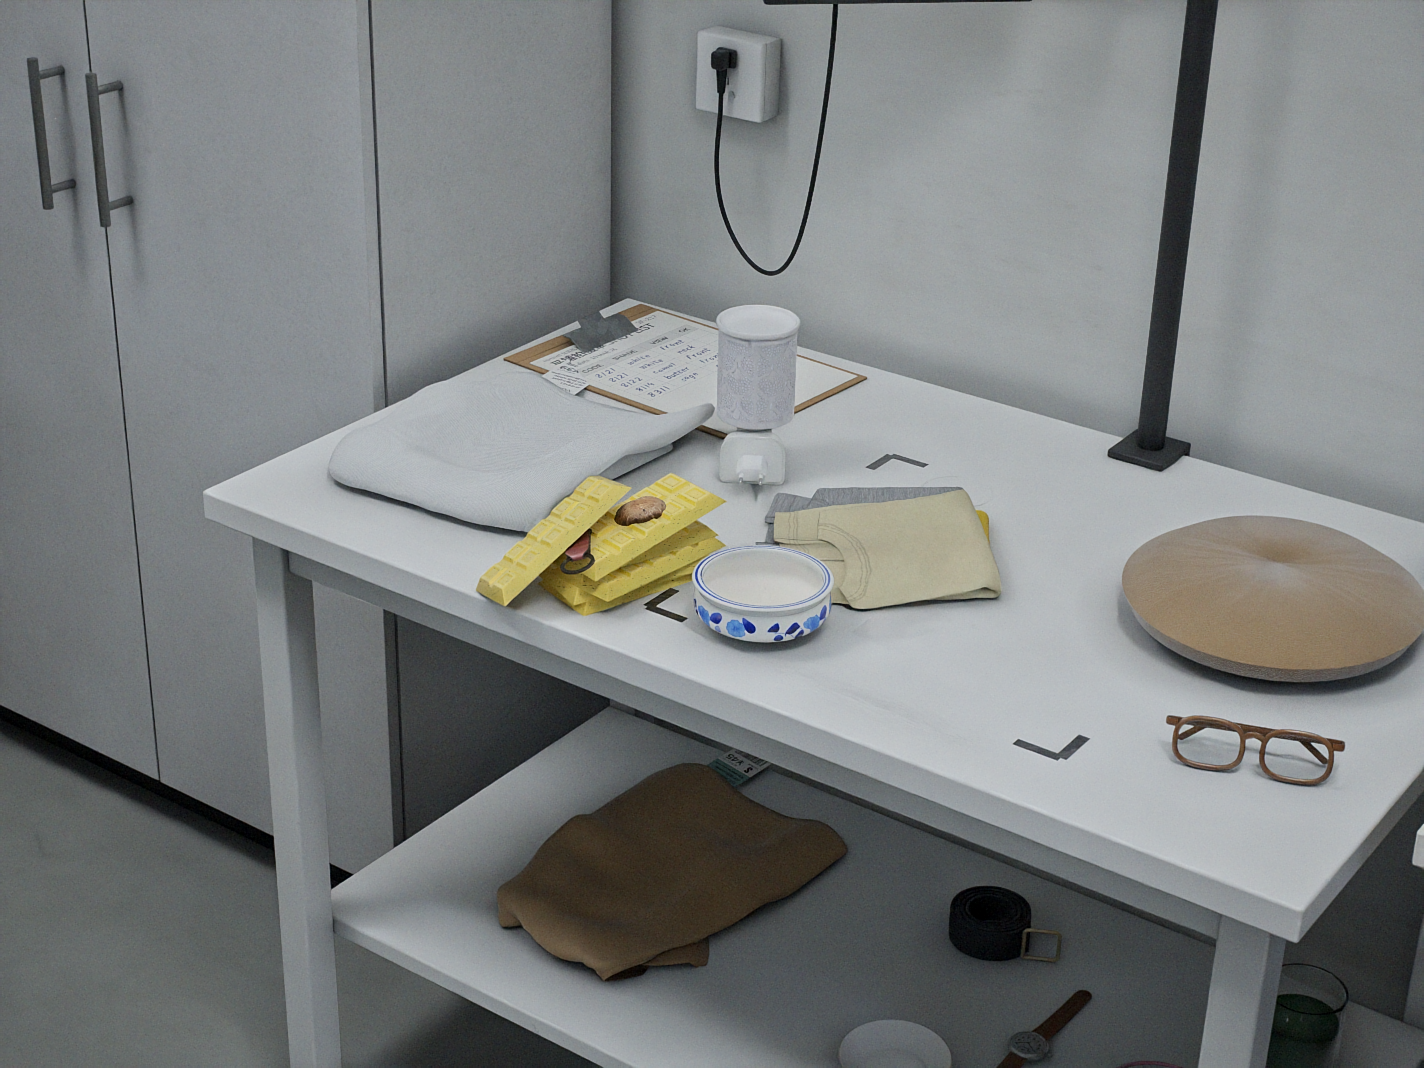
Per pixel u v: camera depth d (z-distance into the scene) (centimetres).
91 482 276.6
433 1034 260.4
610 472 221.5
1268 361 226.9
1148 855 168.6
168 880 285.6
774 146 252.6
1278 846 169.5
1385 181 213.5
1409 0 206.3
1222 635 188.9
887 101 242.0
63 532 283.6
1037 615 200.5
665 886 247.9
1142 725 184.4
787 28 246.2
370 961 272.1
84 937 274.9
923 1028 224.9
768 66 246.6
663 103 259.4
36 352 273.9
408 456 217.2
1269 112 217.7
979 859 255.0
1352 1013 232.3
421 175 238.2
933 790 178.6
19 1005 263.3
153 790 302.8
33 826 295.5
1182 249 220.6
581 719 291.8
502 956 237.5
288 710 228.1
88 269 262.5
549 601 200.8
